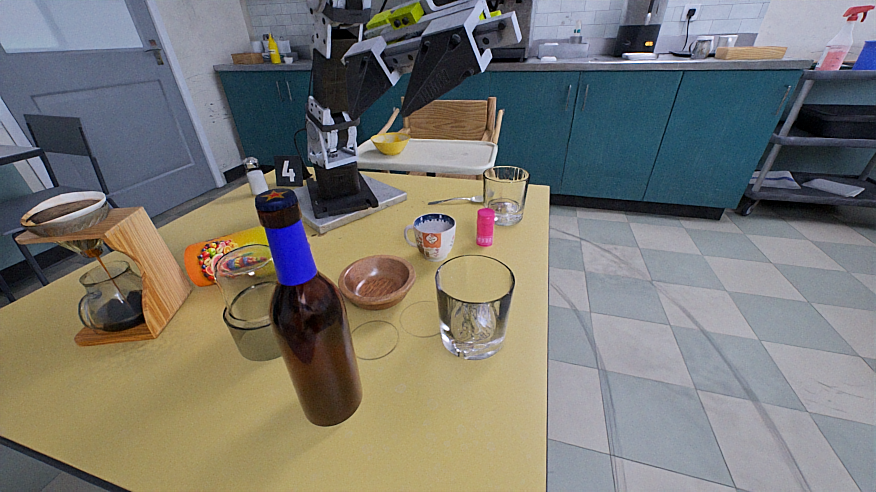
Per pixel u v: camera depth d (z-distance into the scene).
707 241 1.939
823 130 1.902
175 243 0.627
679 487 0.915
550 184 2.261
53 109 1.849
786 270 1.693
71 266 1.916
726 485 0.916
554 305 1.529
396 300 0.442
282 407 0.343
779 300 1.513
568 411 1.104
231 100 2.752
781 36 2.041
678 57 1.934
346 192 0.718
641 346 1.319
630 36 2.005
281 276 0.250
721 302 1.513
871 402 1.101
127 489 0.285
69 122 1.490
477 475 0.285
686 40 2.146
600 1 2.187
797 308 1.468
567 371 1.233
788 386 1.157
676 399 1.129
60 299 0.499
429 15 0.287
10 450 1.053
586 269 1.748
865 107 2.014
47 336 0.436
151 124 2.324
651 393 1.150
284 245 0.236
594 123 2.003
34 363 0.400
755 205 2.135
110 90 2.086
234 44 2.854
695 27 2.122
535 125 2.101
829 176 2.271
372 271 0.500
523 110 2.077
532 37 2.265
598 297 1.565
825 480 0.919
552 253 1.882
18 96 1.718
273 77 2.545
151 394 0.360
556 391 1.166
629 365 1.247
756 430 1.036
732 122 1.815
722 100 1.780
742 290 1.577
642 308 1.496
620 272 1.719
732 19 2.057
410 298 0.478
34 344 0.425
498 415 0.329
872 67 1.702
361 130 2.560
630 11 1.962
